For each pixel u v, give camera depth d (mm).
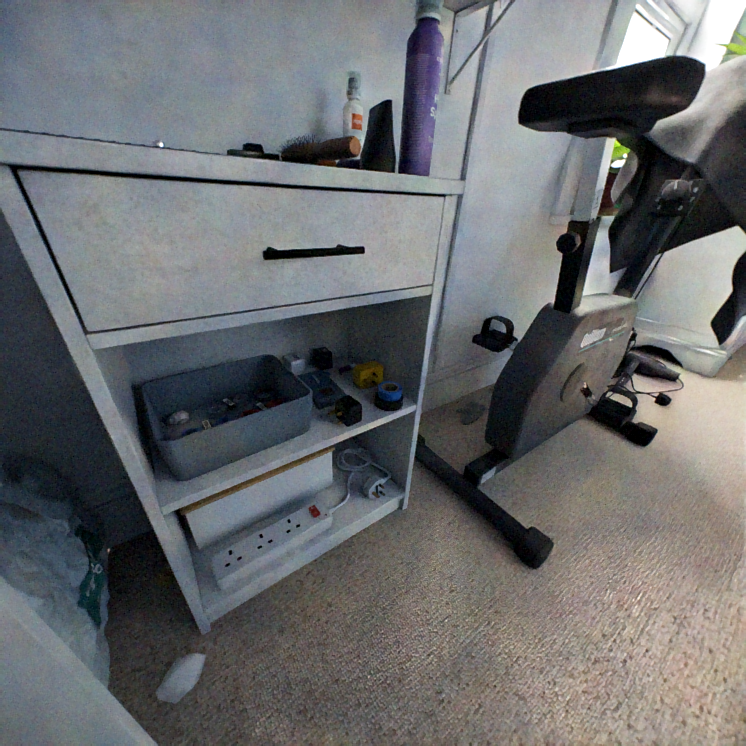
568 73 958
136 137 498
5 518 396
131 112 484
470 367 1308
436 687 555
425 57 421
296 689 545
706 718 541
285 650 590
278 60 557
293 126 610
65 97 444
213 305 368
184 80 502
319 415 640
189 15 478
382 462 885
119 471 697
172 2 463
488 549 776
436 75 434
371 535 794
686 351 1690
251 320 403
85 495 668
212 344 666
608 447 1126
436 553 761
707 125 868
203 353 664
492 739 506
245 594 646
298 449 553
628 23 998
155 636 601
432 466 956
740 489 985
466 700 543
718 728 532
